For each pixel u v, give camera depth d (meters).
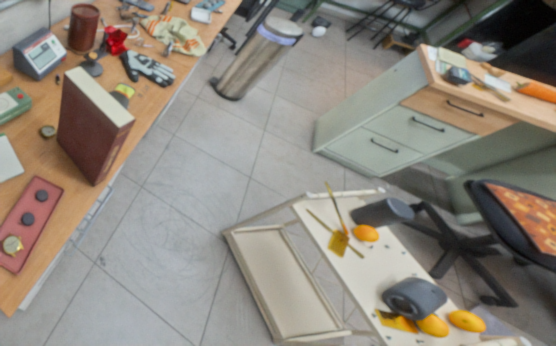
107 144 0.499
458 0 2.940
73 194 0.631
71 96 0.541
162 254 1.391
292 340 1.105
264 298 1.235
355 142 1.752
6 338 1.113
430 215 1.592
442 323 0.801
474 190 1.309
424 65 1.463
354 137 1.738
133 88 0.879
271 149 1.942
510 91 1.333
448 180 1.883
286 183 1.759
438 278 1.353
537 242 1.092
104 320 1.184
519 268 1.525
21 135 0.731
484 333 1.273
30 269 0.520
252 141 1.976
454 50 2.173
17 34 0.986
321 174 1.835
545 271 1.528
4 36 0.934
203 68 2.535
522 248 1.118
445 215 1.712
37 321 1.159
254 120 2.128
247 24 3.231
